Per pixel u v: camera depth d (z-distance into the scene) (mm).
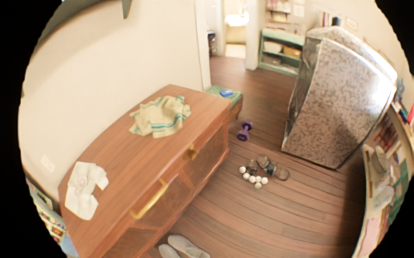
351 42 235
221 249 473
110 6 231
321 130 618
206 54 1031
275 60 2105
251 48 1997
